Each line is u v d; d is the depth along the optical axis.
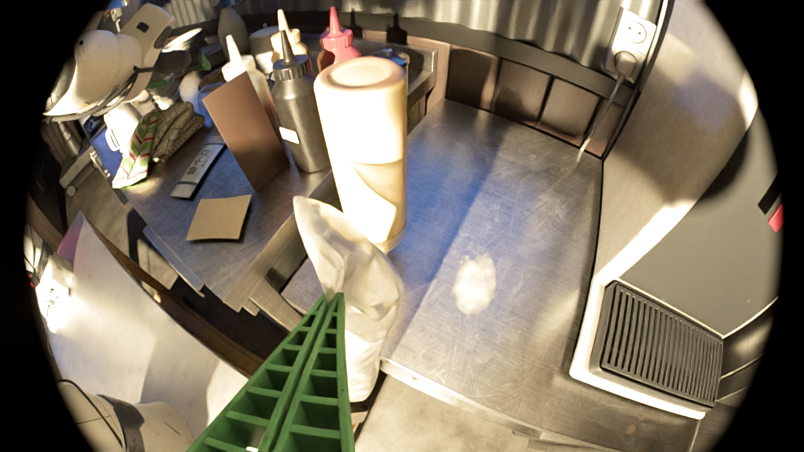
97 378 0.298
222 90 0.290
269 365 0.094
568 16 0.371
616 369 0.248
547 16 0.389
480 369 0.314
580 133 0.531
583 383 0.293
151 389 0.317
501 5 0.421
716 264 0.195
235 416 0.069
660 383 0.228
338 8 0.574
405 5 0.497
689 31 0.162
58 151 1.685
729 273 0.186
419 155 0.503
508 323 0.343
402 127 0.217
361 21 0.568
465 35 0.497
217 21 0.726
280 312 0.465
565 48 0.426
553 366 0.309
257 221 0.368
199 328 0.883
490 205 0.444
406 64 0.475
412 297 0.365
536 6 0.392
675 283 0.253
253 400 0.082
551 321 0.342
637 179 0.300
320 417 0.083
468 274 0.381
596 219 0.430
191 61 0.308
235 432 0.072
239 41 0.624
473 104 0.622
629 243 0.276
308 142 0.367
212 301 1.168
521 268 0.385
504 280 0.376
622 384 0.250
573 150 0.525
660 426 0.237
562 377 0.301
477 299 0.362
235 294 0.322
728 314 0.214
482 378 0.307
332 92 0.177
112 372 0.315
